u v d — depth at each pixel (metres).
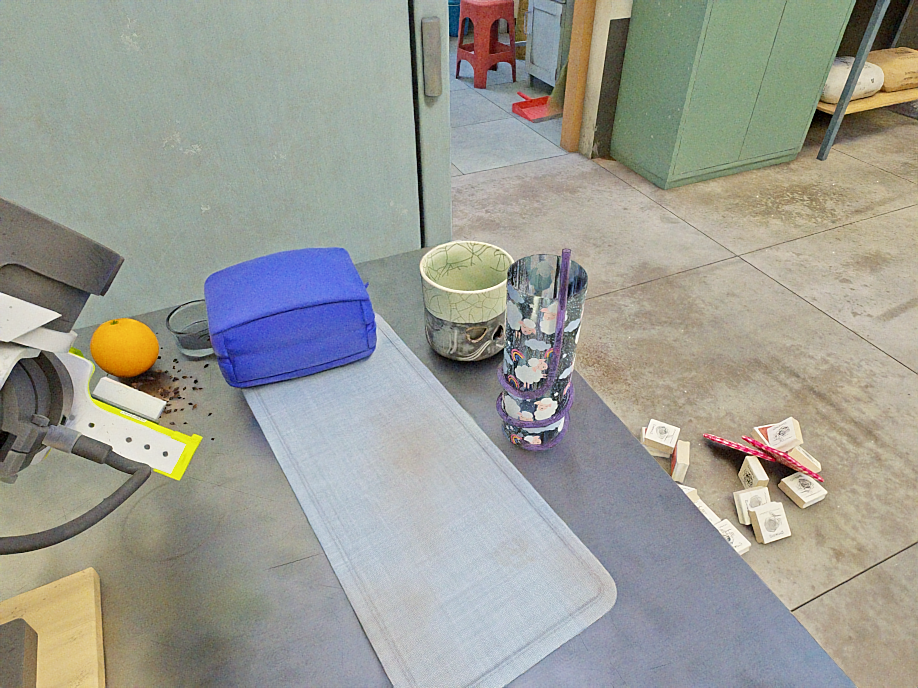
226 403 0.491
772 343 1.819
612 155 2.880
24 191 0.529
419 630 0.346
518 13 4.073
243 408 0.486
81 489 0.426
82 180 0.543
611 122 2.798
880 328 1.871
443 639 0.342
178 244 0.613
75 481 0.432
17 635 0.320
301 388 0.500
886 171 2.753
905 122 3.221
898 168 2.774
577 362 1.758
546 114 3.151
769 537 1.287
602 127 2.793
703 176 2.666
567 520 0.405
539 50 3.470
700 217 2.427
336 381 0.506
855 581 1.235
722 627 0.349
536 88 3.699
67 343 0.247
